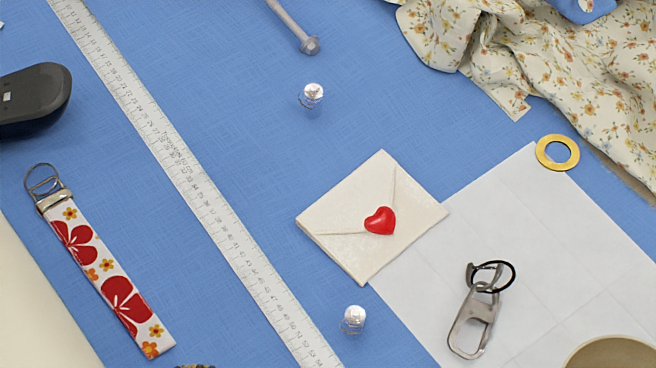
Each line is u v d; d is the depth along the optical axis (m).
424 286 1.096
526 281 1.100
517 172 1.156
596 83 1.185
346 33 1.232
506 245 1.118
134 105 1.184
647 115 1.180
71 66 1.207
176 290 1.091
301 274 1.101
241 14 1.241
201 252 1.110
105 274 1.092
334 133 1.174
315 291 1.093
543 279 1.102
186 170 1.150
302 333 1.072
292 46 1.223
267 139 1.169
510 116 1.185
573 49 1.199
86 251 1.103
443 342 1.070
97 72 1.202
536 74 1.181
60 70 1.136
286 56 1.217
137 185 1.143
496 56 1.184
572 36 1.219
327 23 1.237
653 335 1.077
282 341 1.069
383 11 1.246
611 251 1.117
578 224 1.130
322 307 1.085
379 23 1.238
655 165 1.151
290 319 1.078
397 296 1.091
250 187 1.143
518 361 1.063
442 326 1.078
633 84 1.177
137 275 1.098
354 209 1.120
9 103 1.134
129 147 1.163
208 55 1.216
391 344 1.069
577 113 1.164
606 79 1.208
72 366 0.892
